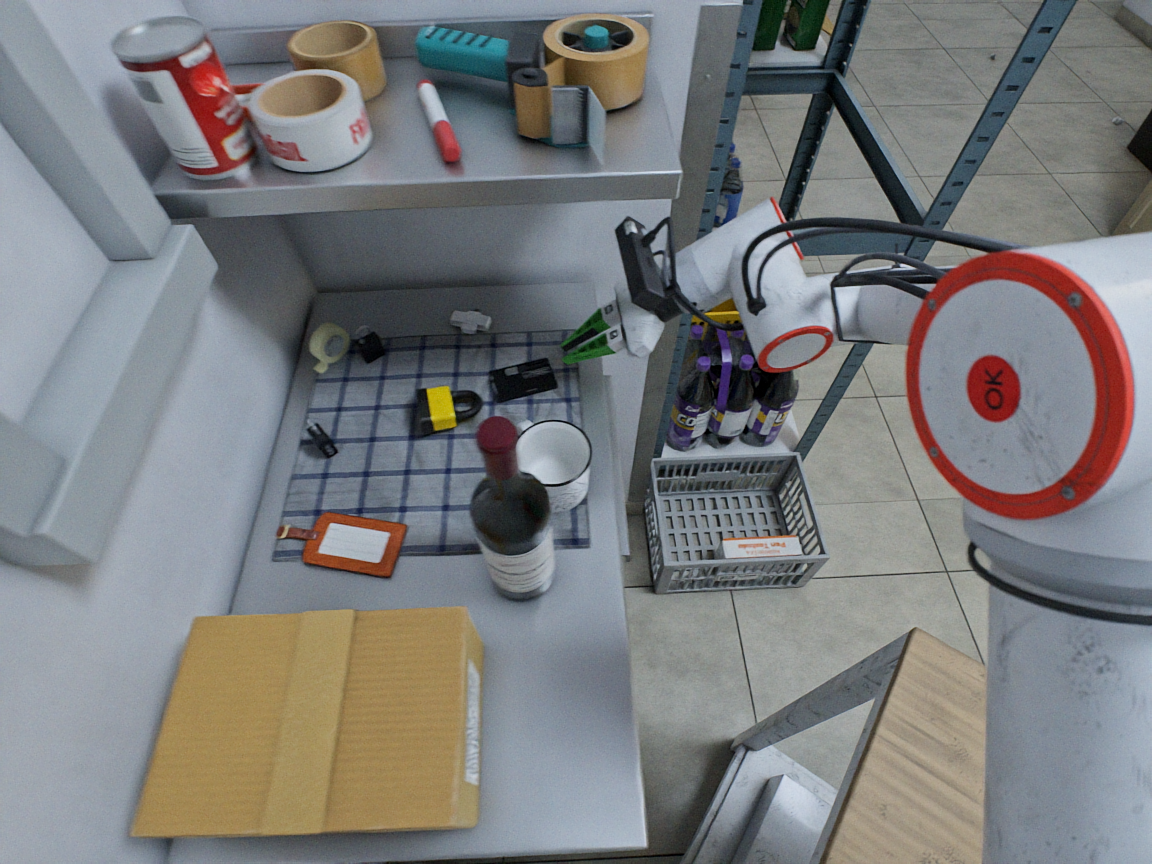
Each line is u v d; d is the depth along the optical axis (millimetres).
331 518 730
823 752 1381
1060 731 276
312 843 551
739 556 1516
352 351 889
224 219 718
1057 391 230
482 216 887
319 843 551
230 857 545
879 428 1882
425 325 917
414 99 634
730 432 1592
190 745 486
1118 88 3047
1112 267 220
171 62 476
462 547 713
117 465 448
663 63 718
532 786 575
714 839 1167
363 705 503
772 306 617
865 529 1691
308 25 661
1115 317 207
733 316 1554
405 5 656
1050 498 240
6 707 409
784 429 1704
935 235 375
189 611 620
